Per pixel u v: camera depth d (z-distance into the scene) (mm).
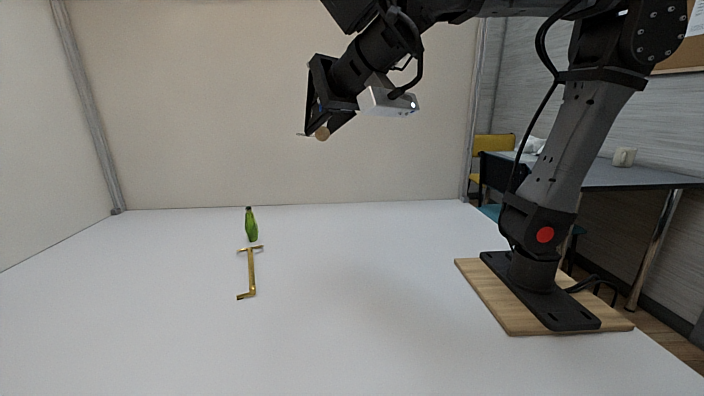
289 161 818
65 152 679
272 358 345
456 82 763
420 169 841
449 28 719
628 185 1102
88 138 744
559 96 1886
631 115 1433
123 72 724
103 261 571
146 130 774
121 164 802
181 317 415
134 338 380
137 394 306
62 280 511
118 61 715
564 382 308
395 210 796
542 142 1672
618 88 325
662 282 1319
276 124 782
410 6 285
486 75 2574
